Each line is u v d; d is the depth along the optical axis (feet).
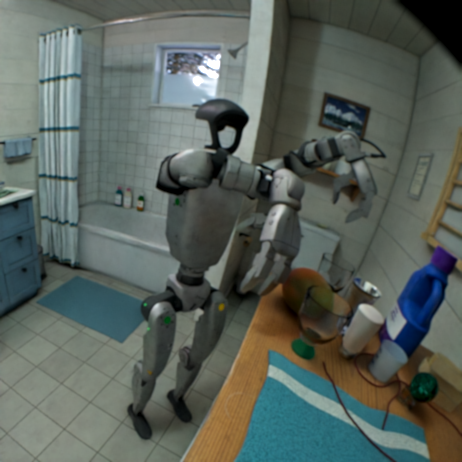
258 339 1.524
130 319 6.364
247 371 1.330
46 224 7.597
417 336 1.217
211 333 3.225
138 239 6.443
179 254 2.577
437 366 1.041
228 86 4.839
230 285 7.256
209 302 3.072
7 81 4.434
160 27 4.556
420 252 2.538
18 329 5.965
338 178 1.433
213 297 3.053
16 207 4.895
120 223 8.895
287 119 4.586
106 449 3.998
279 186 1.230
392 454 0.890
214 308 3.053
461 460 0.759
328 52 2.963
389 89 2.612
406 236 3.062
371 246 4.797
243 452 0.970
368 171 1.199
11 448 3.895
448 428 0.944
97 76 6.177
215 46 4.353
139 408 4.084
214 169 1.421
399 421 1.019
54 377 5.008
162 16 2.920
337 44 2.696
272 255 1.352
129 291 7.290
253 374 1.315
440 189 1.962
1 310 6.195
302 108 4.211
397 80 2.336
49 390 4.780
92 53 5.525
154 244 6.266
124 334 5.938
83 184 8.196
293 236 1.287
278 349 1.465
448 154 1.621
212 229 2.288
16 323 6.117
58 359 5.351
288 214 1.238
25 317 6.293
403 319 1.300
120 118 6.922
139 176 7.790
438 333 1.846
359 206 1.367
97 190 8.885
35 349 5.526
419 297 1.223
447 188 1.670
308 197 5.371
